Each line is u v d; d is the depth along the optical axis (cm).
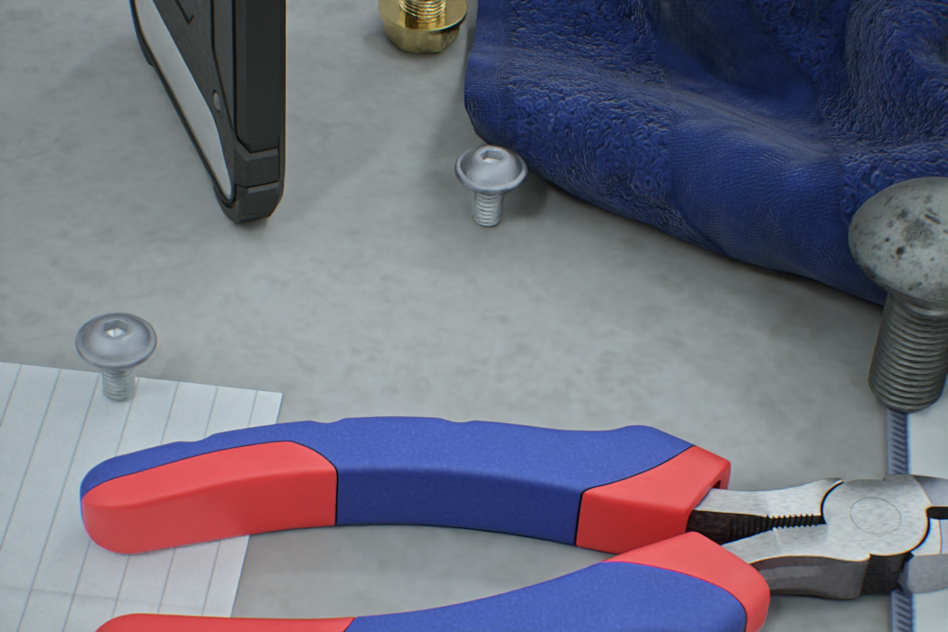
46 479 41.4
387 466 40.1
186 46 46.5
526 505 40.5
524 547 41.0
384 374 43.9
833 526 40.1
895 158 43.5
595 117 45.9
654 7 50.4
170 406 42.9
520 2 51.8
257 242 46.4
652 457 40.6
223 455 40.0
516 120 46.4
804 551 39.6
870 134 47.0
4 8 51.5
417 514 40.9
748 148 44.6
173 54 48.2
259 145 44.9
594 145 45.7
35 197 47.0
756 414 43.8
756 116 48.5
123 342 41.7
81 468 41.7
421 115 49.7
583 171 46.1
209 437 40.4
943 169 43.1
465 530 41.2
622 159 45.4
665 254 46.9
